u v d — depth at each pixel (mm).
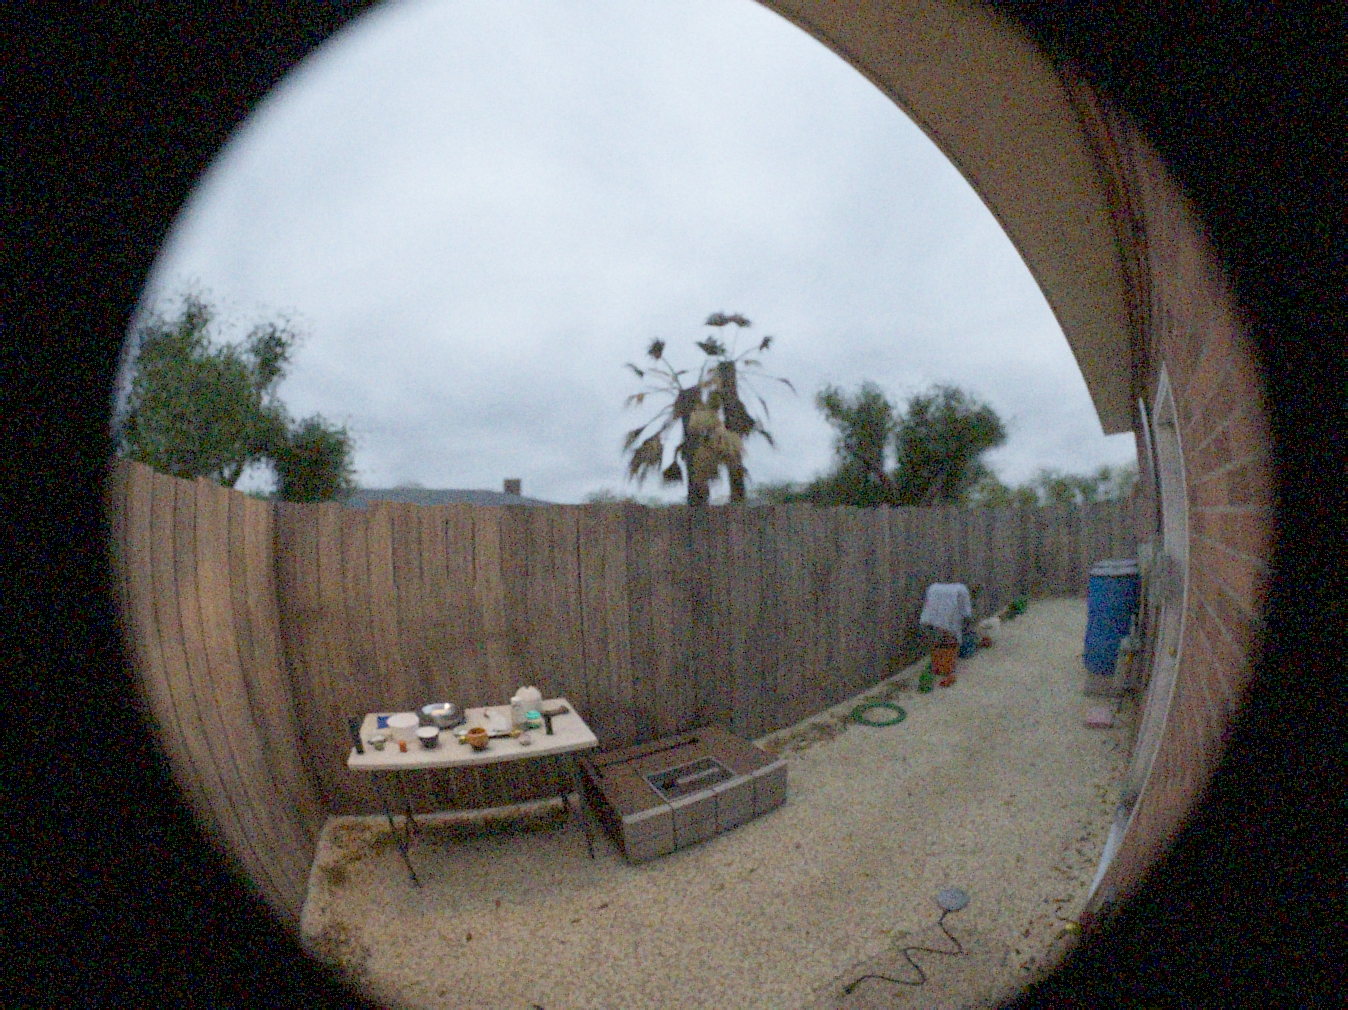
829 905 1161
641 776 1982
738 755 2191
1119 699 1839
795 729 3026
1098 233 791
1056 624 4436
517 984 699
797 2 374
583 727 1717
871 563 3696
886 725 2838
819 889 1276
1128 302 1077
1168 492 1082
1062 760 1636
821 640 3274
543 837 1687
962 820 1495
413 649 1770
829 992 686
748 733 2828
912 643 4077
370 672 1623
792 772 2377
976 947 665
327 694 1466
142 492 403
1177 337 473
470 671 1916
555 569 2221
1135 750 1047
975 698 2961
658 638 2516
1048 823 1175
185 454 2838
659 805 1699
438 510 1908
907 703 3191
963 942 720
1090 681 2293
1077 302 1273
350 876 950
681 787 1869
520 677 2056
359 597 1641
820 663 3258
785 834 1733
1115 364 1773
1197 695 369
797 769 2408
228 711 721
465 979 647
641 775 1989
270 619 1265
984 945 656
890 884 1202
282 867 617
